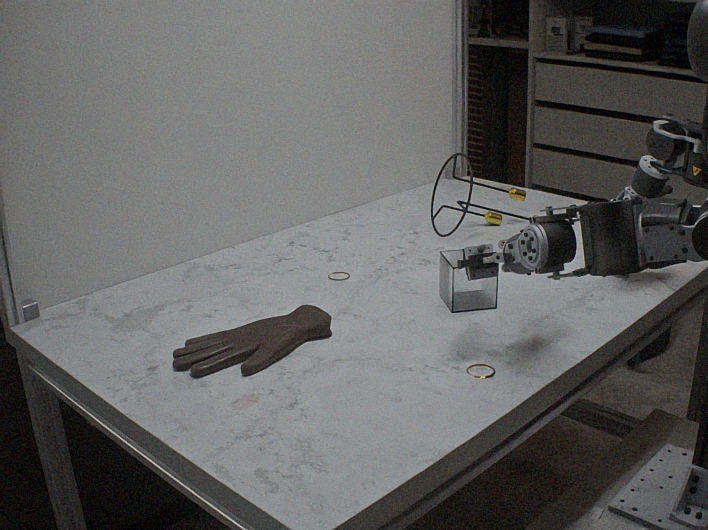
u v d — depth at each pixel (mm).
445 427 978
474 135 4082
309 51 1639
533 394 1045
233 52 1505
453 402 1033
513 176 4129
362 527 842
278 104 1616
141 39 1358
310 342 1207
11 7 1173
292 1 1574
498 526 1885
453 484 973
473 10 4185
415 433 968
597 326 1226
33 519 1560
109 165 1377
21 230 1285
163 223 1489
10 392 1465
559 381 1090
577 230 1655
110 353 1187
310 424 994
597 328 1220
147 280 1459
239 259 1547
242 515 873
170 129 1449
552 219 1021
